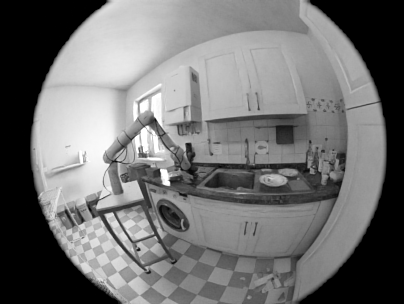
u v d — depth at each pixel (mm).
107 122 1735
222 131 1233
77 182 968
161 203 985
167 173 1185
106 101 1624
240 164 1179
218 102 870
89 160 1325
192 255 824
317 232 382
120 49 753
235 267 619
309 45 510
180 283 424
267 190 639
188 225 923
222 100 853
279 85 639
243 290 308
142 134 2123
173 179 948
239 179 1053
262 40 805
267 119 1007
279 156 1003
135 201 544
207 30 867
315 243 281
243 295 245
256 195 602
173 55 1346
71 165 818
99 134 1565
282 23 476
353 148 180
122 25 353
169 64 1423
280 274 352
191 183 881
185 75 1045
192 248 933
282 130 906
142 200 578
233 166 1216
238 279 458
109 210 410
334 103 584
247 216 638
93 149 1430
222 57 779
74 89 733
